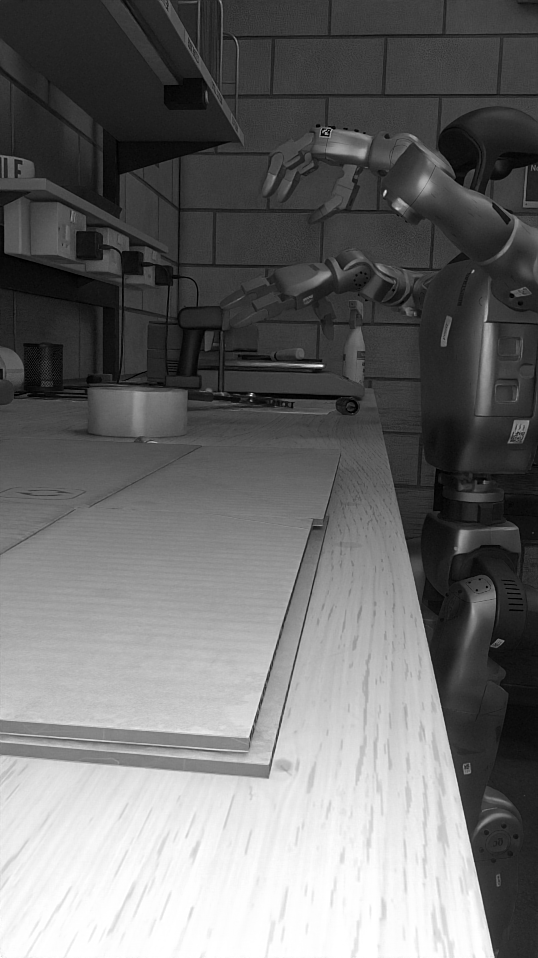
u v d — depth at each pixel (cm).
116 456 59.9
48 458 57.6
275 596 27.5
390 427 356.2
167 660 22.0
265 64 340.1
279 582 29.1
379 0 331.6
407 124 337.3
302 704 21.9
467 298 107.7
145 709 19.2
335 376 173.0
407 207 92.5
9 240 135.6
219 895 14.1
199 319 157.9
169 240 339.0
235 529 36.7
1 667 21.3
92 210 153.0
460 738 108.7
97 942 12.9
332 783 17.9
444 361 112.4
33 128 199.1
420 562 128.9
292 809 16.8
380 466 70.4
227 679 20.9
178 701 19.6
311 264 132.0
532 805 190.3
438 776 18.3
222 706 19.4
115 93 196.5
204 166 348.9
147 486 47.3
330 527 44.7
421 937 13.2
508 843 112.8
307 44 337.1
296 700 22.2
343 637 27.3
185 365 160.9
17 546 33.2
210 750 18.4
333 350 354.1
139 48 160.2
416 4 330.2
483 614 106.0
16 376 148.7
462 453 111.9
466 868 15.1
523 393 109.1
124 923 13.3
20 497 42.6
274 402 142.7
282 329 355.2
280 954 12.7
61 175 218.5
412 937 13.2
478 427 109.5
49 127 208.7
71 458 57.9
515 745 220.0
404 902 14.0
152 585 28.4
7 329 190.1
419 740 20.1
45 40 163.6
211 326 158.3
